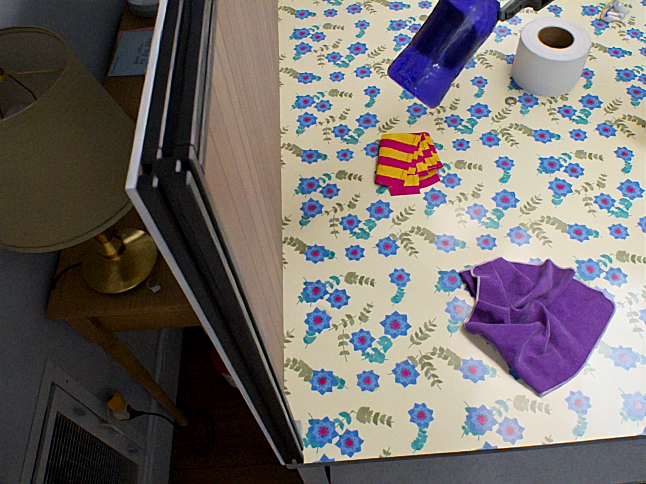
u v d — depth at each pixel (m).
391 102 1.313
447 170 1.190
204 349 1.793
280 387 0.652
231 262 0.418
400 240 1.099
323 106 1.319
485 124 1.256
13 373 0.912
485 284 1.001
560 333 0.957
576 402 0.908
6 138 0.637
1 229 0.732
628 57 1.354
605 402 0.904
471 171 1.184
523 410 0.906
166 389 1.622
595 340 0.961
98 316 1.073
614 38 1.395
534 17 1.456
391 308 1.018
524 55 1.253
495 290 0.998
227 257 0.410
